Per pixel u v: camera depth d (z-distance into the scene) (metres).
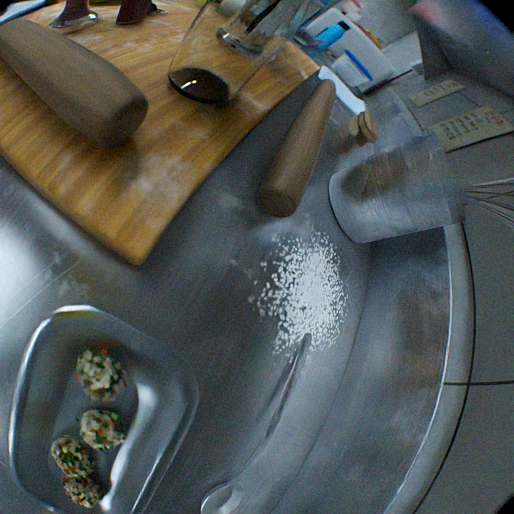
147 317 0.115
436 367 0.127
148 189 0.098
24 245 0.075
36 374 0.057
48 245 0.085
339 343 0.210
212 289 0.141
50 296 0.083
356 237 0.238
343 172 0.226
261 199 0.156
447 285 0.159
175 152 0.109
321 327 0.196
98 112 0.058
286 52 0.239
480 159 0.166
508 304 0.092
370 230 0.215
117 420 0.082
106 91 0.055
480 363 0.097
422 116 0.336
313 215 0.213
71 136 0.074
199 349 0.129
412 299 0.192
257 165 0.181
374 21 1.144
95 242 0.103
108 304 0.103
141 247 0.093
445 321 0.144
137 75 0.096
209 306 0.138
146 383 0.101
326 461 0.145
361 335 0.224
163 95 0.107
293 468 0.153
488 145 0.149
